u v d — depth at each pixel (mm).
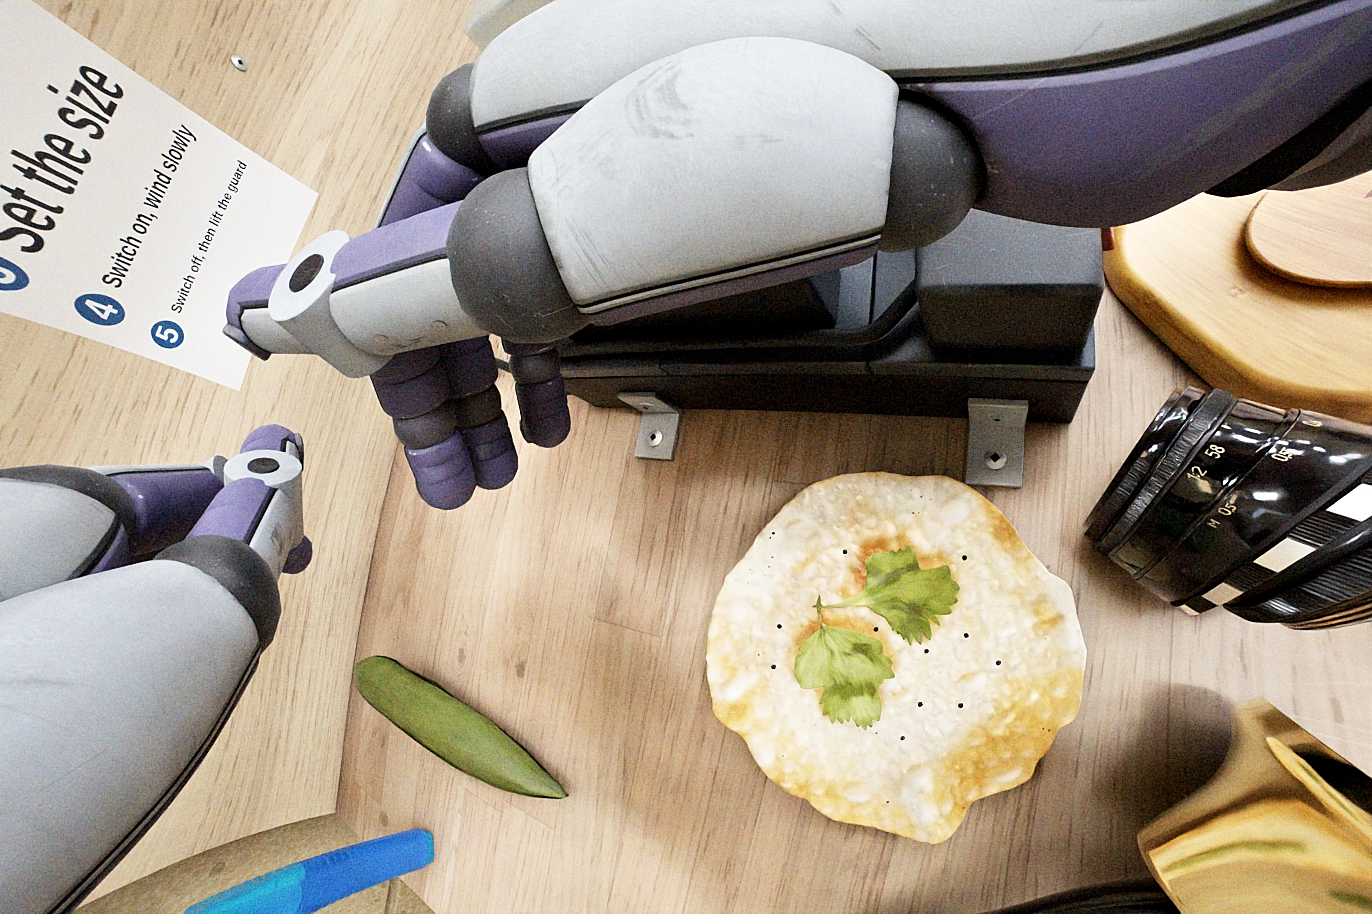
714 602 243
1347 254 140
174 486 95
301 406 337
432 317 73
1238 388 150
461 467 132
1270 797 105
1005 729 164
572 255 63
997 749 164
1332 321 141
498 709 292
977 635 181
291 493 109
